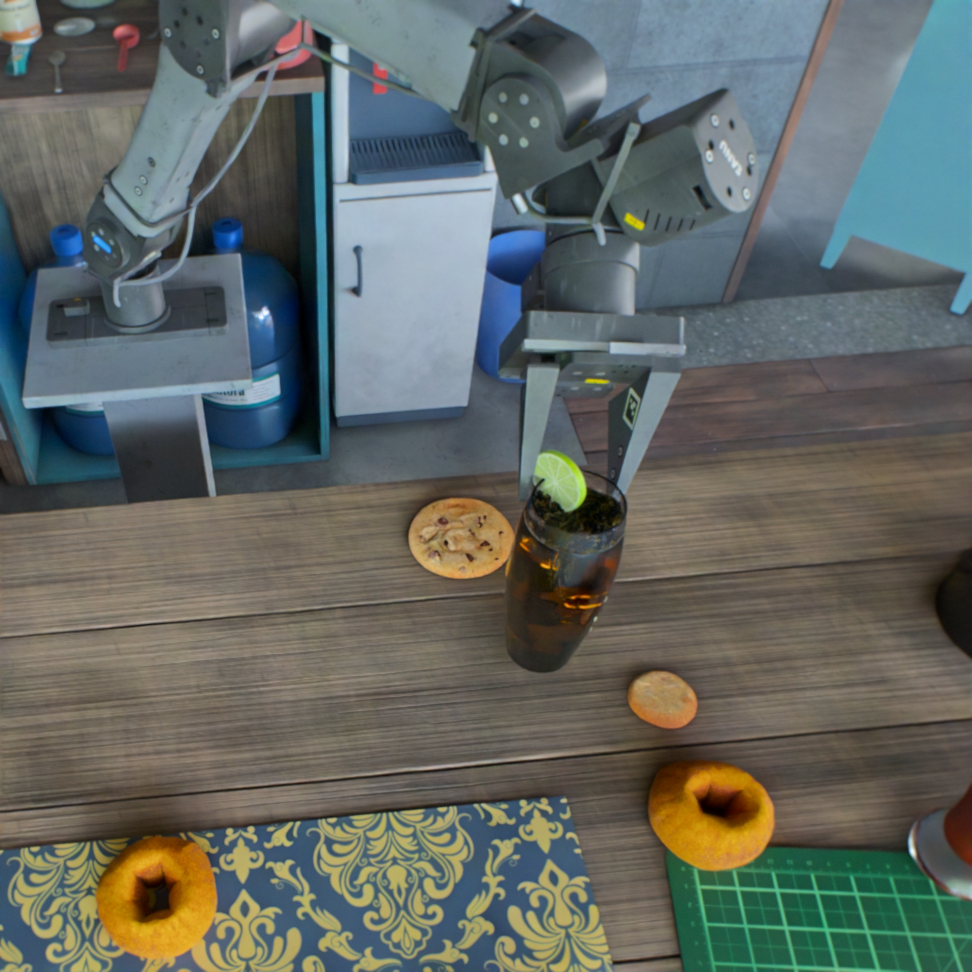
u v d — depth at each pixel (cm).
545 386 60.0
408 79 62.3
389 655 76.4
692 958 61.3
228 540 84.1
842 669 74.4
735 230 236.5
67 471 219.6
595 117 210.9
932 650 75.2
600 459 219.7
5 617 79.7
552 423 227.2
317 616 78.9
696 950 61.6
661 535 83.1
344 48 161.1
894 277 257.7
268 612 79.4
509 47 56.1
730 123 55.6
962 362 236.3
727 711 72.4
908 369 235.4
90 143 204.5
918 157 229.7
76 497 217.1
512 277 234.5
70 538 84.8
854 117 309.5
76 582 81.8
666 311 251.7
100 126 201.9
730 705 72.7
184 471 113.3
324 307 189.1
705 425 225.4
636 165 55.9
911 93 222.4
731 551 81.8
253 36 67.9
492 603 79.2
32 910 64.5
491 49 56.4
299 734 72.3
